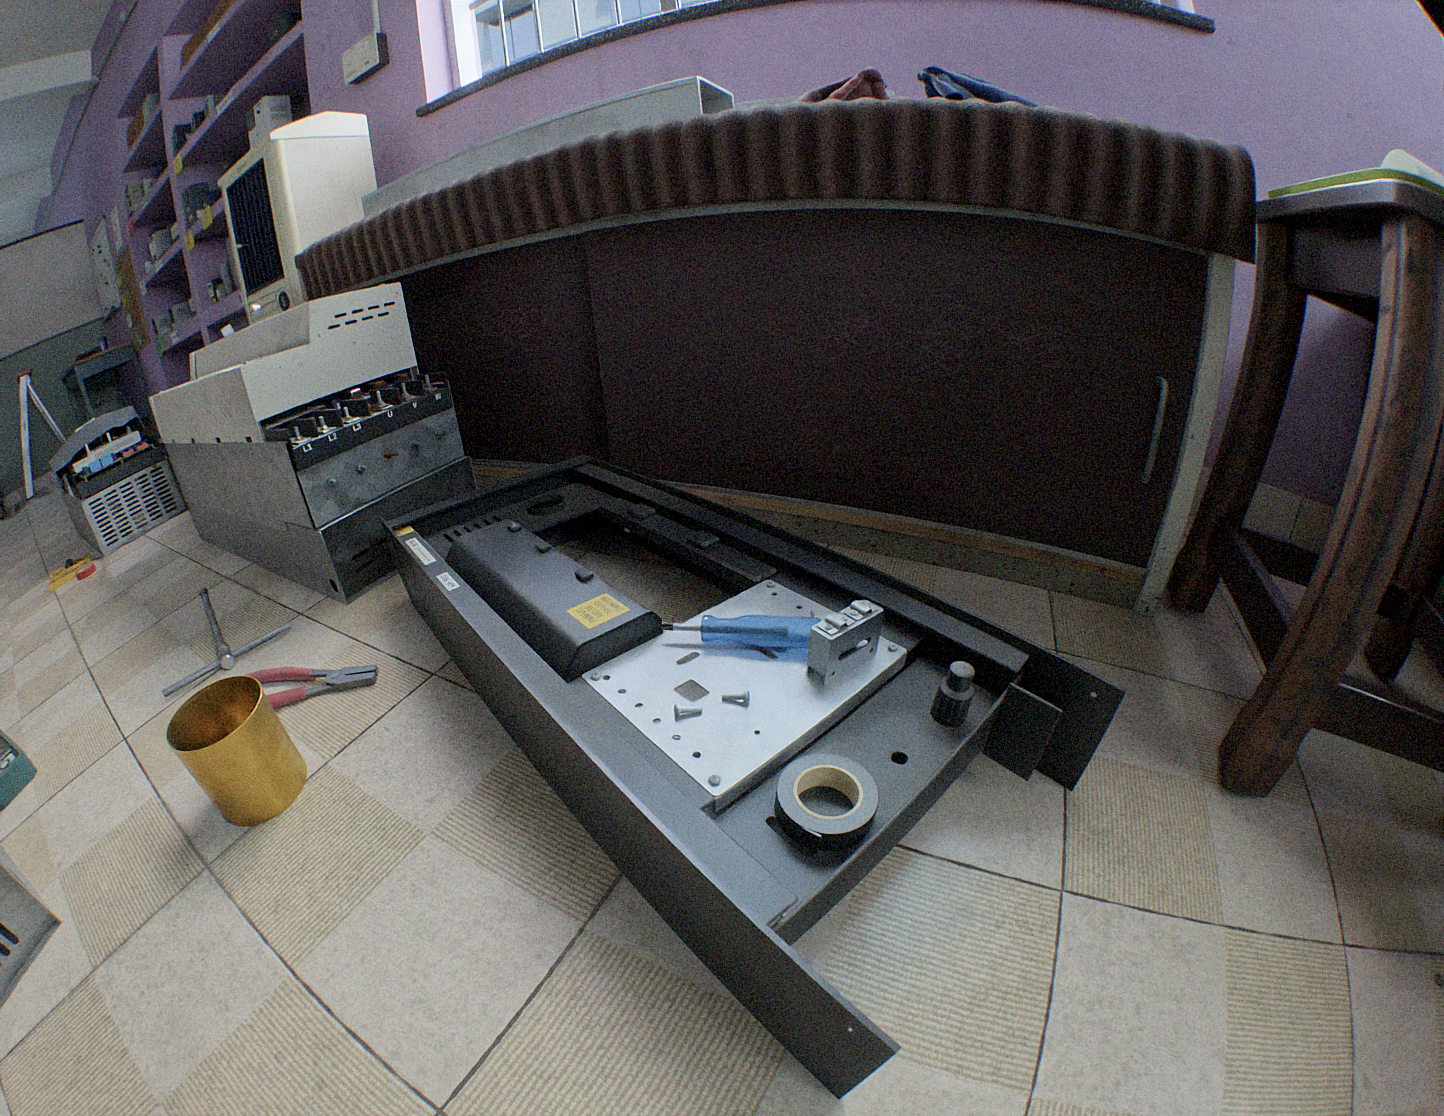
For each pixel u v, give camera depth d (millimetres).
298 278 1109
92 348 3231
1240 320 530
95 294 3081
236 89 1332
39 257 2510
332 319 692
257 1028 276
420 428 795
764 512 779
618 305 724
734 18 707
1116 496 502
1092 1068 196
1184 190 277
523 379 902
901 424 615
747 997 277
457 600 525
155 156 2089
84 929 319
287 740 464
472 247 747
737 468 768
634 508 672
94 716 580
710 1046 270
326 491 692
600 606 474
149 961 306
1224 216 261
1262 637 315
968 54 560
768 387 681
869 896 337
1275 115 270
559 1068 266
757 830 320
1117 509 508
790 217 548
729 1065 259
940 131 387
